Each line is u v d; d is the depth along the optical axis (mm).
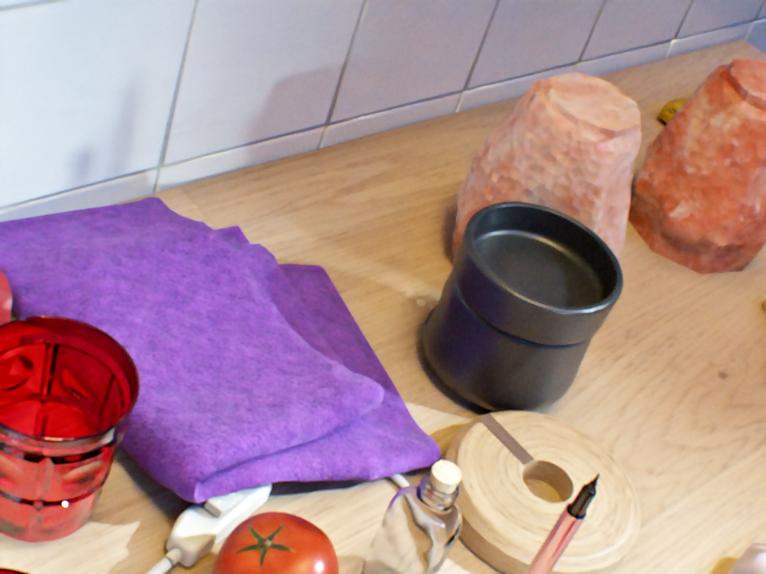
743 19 1348
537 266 822
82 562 660
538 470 781
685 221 986
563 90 858
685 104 983
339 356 817
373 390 740
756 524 817
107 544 673
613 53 1215
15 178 807
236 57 868
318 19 897
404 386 825
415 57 1004
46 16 735
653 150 1008
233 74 877
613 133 839
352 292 879
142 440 692
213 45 845
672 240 1005
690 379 909
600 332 921
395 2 940
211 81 867
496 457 766
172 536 669
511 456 770
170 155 891
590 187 852
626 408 867
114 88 811
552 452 782
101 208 860
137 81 821
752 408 904
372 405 742
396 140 1033
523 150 862
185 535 669
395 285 898
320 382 744
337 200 952
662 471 831
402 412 798
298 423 714
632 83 1219
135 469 716
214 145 916
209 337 764
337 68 949
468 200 909
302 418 716
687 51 1311
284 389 739
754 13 1356
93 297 764
